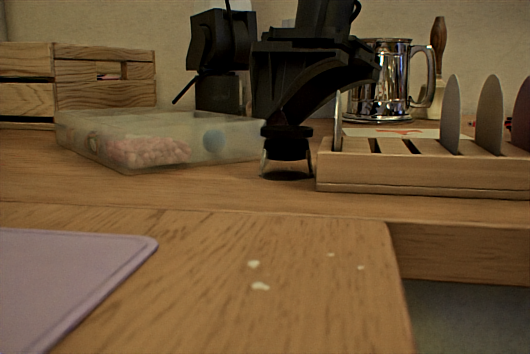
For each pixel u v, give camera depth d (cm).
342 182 32.4
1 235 23.6
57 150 49.1
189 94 98.7
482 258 26.8
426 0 88.1
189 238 23.8
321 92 55.0
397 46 70.7
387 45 70.4
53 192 32.5
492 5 86.5
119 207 29.8
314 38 48.5
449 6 87.6
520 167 30.4
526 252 26.3
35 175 37.6
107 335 15.1
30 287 18.0
